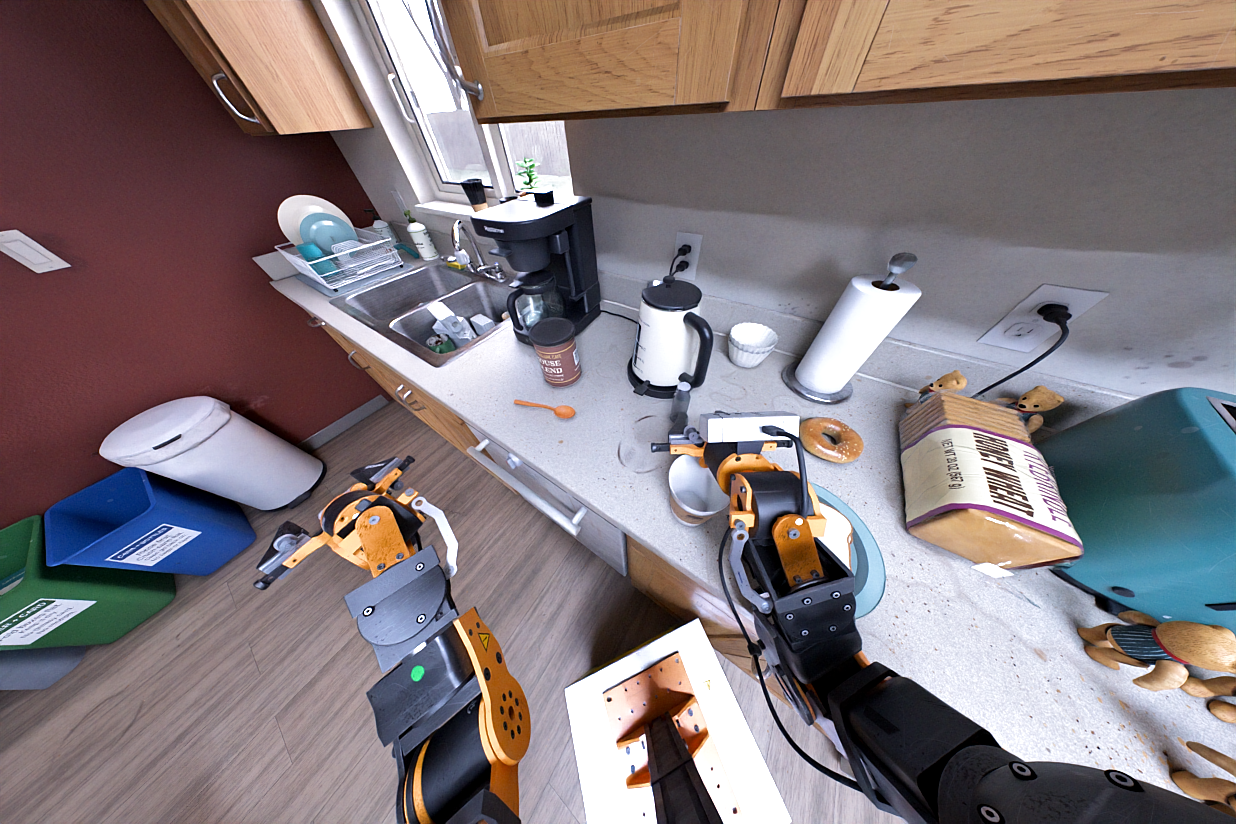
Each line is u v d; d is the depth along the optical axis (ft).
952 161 1.338
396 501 0.941
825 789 2.569
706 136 1.788
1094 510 1.127
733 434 0.842
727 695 1.975
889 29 0.668
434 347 3.170
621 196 2.345
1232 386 1.304
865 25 0.681
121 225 3.223
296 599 3.807
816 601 0.694
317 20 2.914
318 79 3.059
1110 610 1.100
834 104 0.821
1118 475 1.114
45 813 2.684
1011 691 0.990
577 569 3.895
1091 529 1.113
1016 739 0.918
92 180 3.009
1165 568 0.967
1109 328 1.393
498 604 3.660
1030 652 1.055
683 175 1.997
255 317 4.309
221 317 4.047
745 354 2.107
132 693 3.238
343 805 2.635
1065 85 0.626
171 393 3.945
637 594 3.663
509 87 1.256
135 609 3.595
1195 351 1.300
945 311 1.687
